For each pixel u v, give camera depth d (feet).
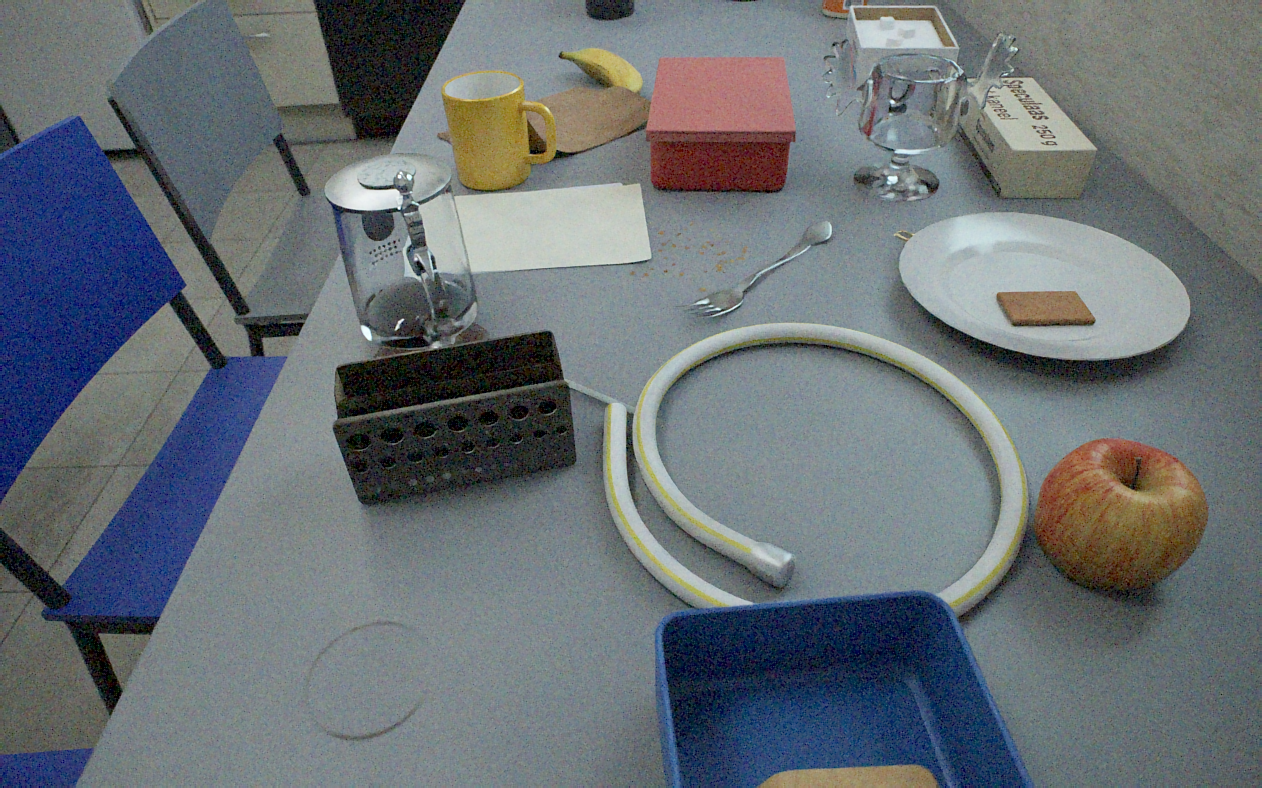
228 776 1.237
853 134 2.944
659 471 1.630
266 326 3.913
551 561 1.530
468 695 1.327
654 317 2.120
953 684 1.179
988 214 2.332
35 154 2.712
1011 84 2.821
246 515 1.647
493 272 2.317
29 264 2.669
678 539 1.558
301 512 1.648
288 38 8.253
